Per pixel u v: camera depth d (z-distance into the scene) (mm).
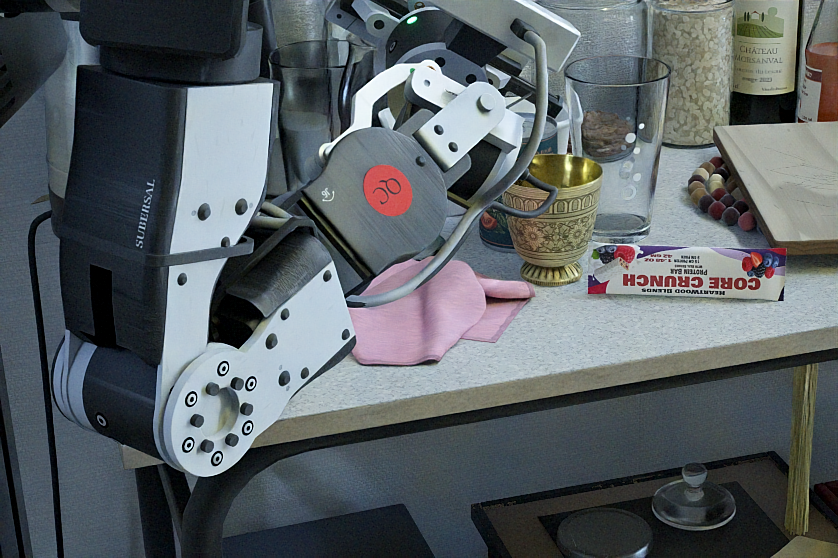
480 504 1656
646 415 1835
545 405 1221
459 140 820
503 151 852
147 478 1589
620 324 1250
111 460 1674
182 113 679
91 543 1703
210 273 713
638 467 1858
